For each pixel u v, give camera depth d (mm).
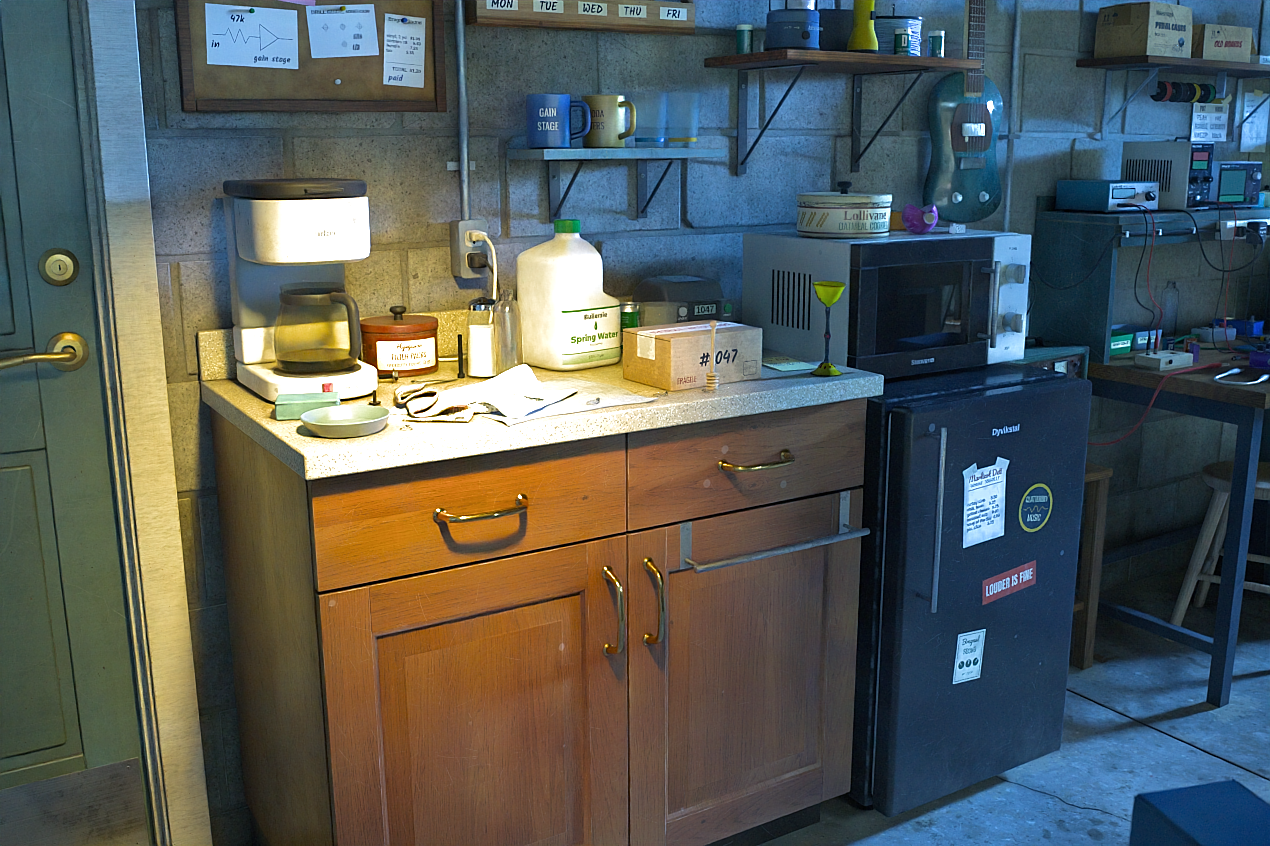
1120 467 3433
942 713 2264
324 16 2004
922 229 2348
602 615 1850
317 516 1576
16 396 1931
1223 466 3156
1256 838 582
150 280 1935
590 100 2205
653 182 2425
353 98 2058
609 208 2383
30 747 2045
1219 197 3112
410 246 2184
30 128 1868
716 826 2062
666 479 1866
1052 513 2326
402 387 1848
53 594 2026
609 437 1795
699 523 1917
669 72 2397
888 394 2170
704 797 2044
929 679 2225
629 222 2413
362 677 1654
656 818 1986
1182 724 2684
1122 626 3243
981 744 2346
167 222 1950
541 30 2235
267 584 1834
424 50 2107
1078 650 2977
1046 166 3032
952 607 2221
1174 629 2841
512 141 2246
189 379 2020
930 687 2231
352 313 1800
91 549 2038
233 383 1993
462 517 1646
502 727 1793
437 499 1664
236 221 1859
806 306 2296
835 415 2028
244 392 1918
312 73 2013
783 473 1991
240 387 1958
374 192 2125
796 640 2080
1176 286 3417
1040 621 2371
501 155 2245
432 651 1706
